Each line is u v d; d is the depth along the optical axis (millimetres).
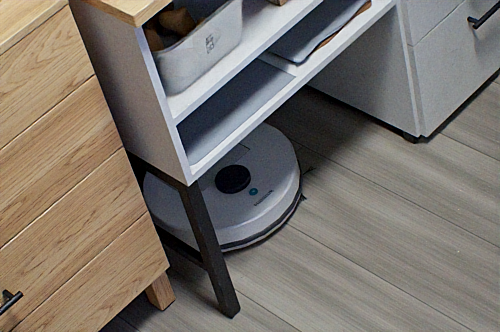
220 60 2199
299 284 2517
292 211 2633
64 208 2177
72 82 2071
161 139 2162
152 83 2040
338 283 2496
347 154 2738
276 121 2861
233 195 2613
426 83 2587
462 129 2713
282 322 2460
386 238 2549
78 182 2180
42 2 1986
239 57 2193
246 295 2528
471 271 2443
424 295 2429
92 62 2164
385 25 2503
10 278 2153
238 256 2605
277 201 2576
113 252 2314
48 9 1971
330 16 2395
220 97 2330
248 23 2253
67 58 2042
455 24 2574
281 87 2312
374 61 2615
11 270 2147
